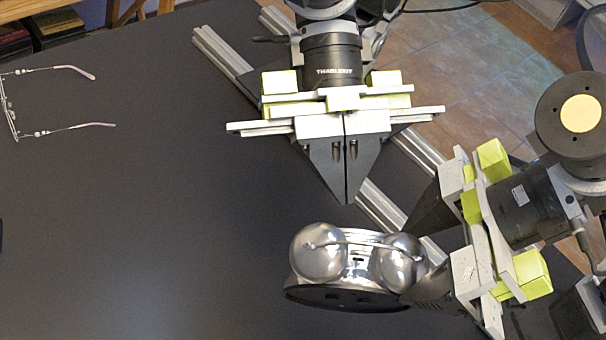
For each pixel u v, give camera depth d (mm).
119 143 855
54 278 692
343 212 893
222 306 736
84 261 719
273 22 1118
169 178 841
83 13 1962
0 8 1340
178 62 1004
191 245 780
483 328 819
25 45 1528
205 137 911
